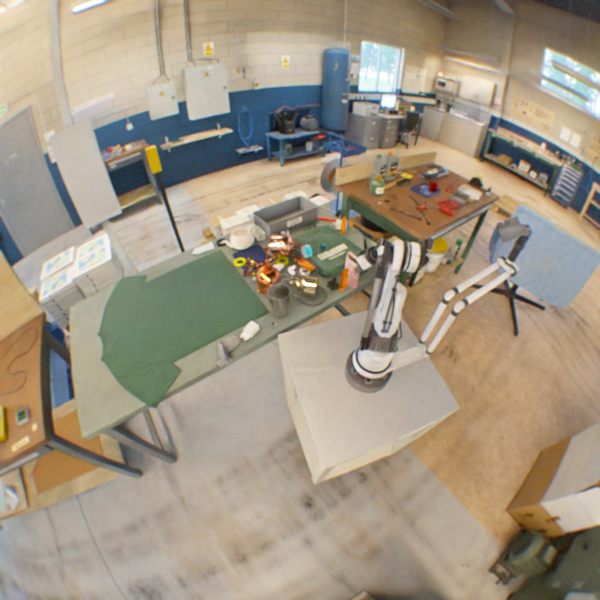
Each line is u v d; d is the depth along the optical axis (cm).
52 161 233.4
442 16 376.9
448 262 220.5
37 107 170.0
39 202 254.0
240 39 278.8
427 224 138.0
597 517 43.4
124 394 81.9
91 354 91.8
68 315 157.7
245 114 374.6
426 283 206.6
